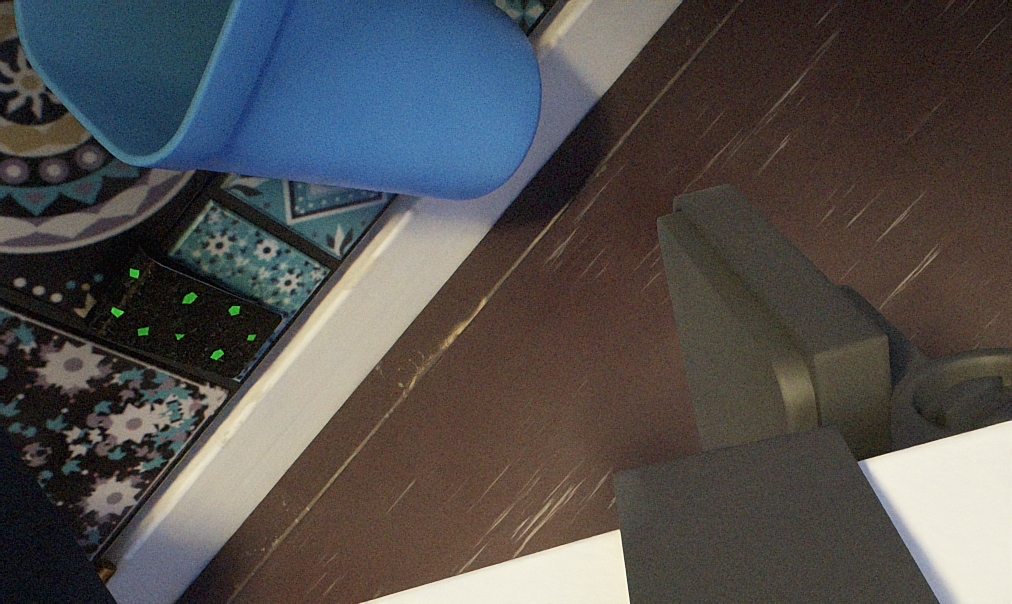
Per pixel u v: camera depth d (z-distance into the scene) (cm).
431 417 35.7
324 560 36.4
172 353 30.9
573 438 33.7
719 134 33.3
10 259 26.7
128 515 34.9
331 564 36.3
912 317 30.4
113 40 24.1
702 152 33.4
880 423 7.4
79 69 23.3
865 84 31.9
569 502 33.5
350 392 37.5
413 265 35.4
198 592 38.5
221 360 32.5
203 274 30.5
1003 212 29.9
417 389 36.0
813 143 32.2
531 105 27.9
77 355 29.7
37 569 9.2
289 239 31.7
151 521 35.9
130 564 36.4
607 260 34.1
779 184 32.4
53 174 26.0
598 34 33.7
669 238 9.6
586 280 34.3
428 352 36.4
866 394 7.2
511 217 36.0
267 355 35.1
